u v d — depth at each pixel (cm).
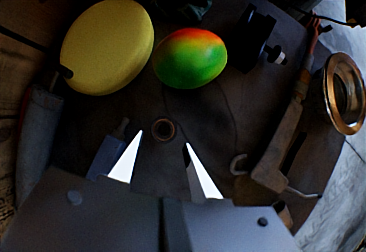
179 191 20.8
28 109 13.6
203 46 12.5
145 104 20.1
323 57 20.4
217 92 20.3
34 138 14.6
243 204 21.1
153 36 19.0
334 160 21.3
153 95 20.1
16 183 13.8
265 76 20.3
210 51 12.8
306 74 17.8
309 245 118.5
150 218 5.5
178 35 12.9
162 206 6.3
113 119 20.1
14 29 10.9
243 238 5.8
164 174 20.6
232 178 20.9
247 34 18.1
